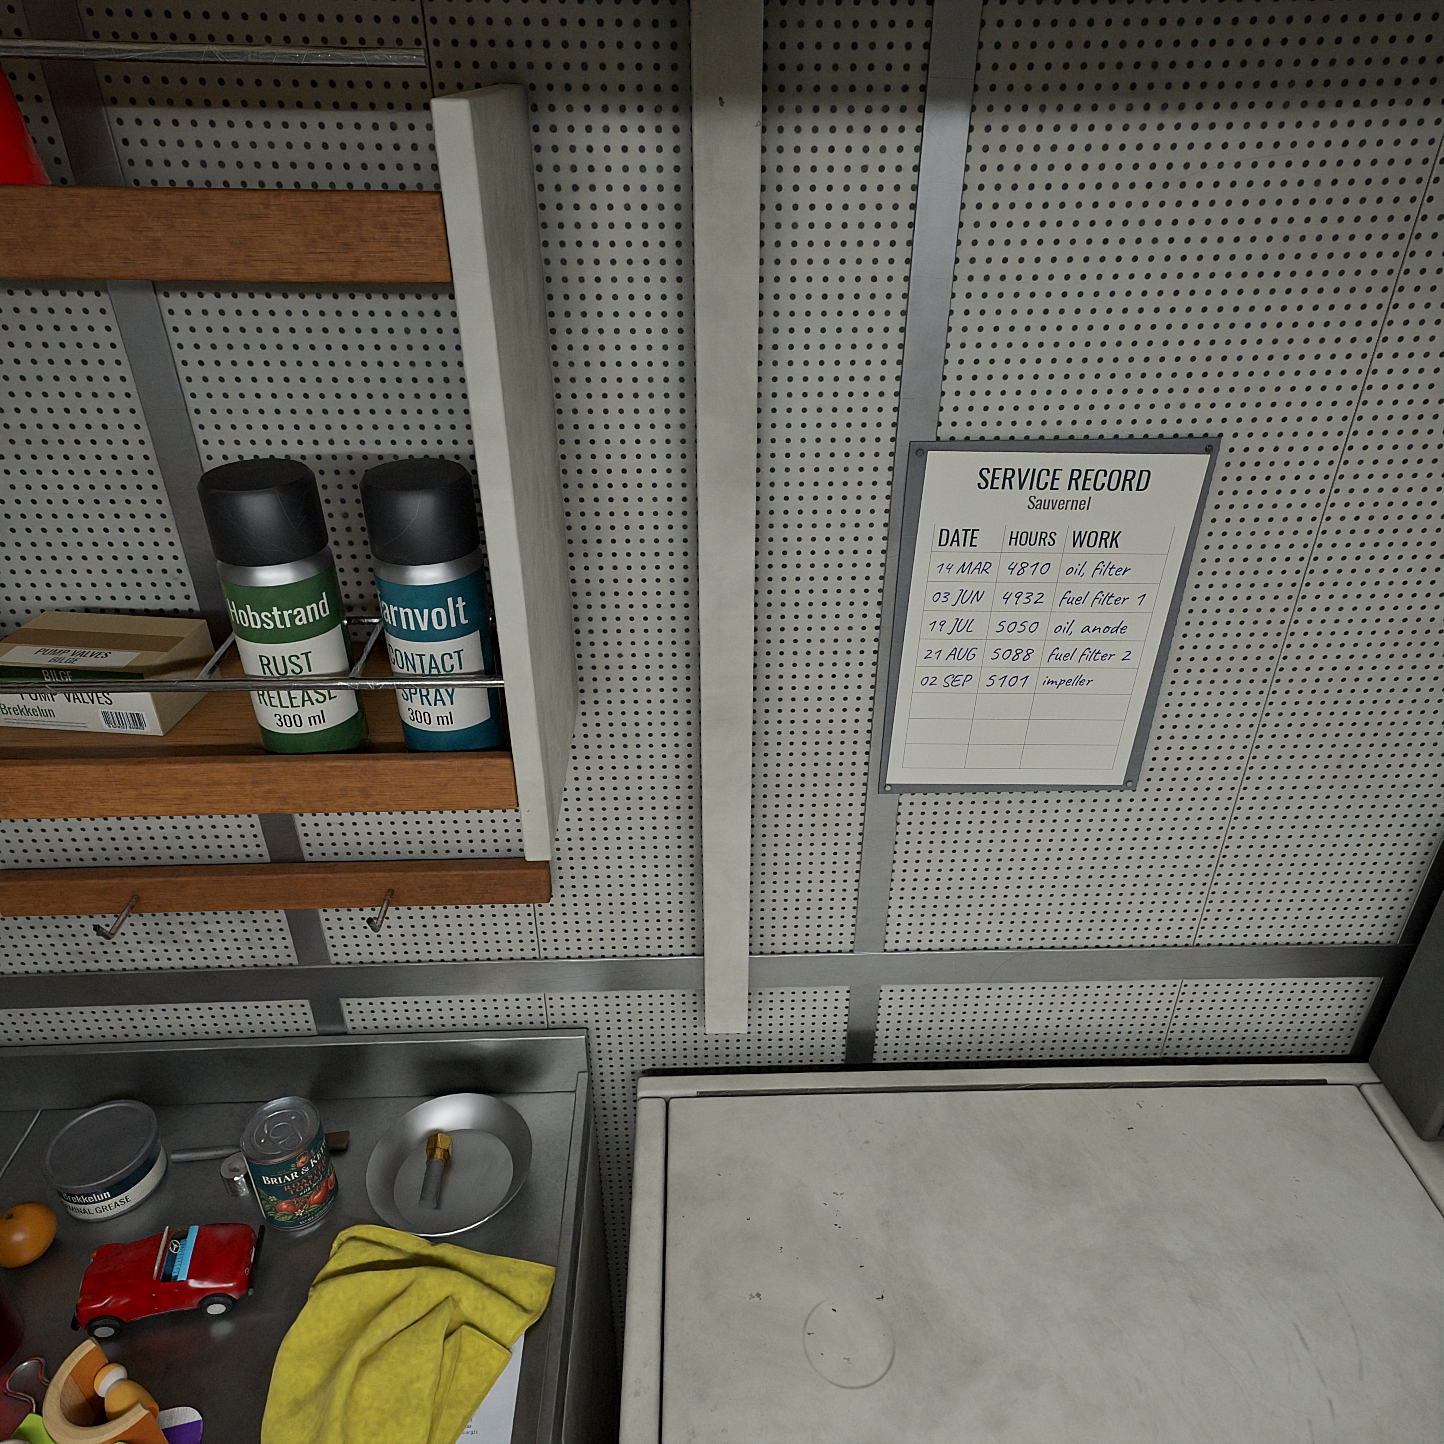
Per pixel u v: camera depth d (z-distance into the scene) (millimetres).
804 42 674
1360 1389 856
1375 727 952
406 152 698
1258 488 834
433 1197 1008
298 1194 982
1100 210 729
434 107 501
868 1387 852
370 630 870
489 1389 886
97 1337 919
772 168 709
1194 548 854
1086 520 838
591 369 770
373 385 771
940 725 930
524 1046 1100
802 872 1015
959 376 782
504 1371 900
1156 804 988
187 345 754
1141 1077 1107
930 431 800
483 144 533
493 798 702
